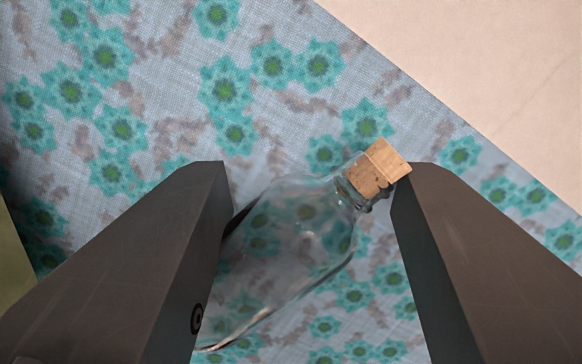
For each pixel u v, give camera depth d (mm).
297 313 148
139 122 115
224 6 100
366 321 149
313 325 151
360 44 103
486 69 104
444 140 114
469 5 97
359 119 112
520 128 112
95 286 65
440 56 103
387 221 128
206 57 106
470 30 100
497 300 60
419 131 113
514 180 120
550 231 128
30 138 118
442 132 113
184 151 119
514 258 69
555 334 55
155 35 104
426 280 78
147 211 84
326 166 120
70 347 54
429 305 76
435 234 75
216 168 99
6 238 109
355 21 100
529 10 97
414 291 87
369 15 99
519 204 123
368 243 132
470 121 111
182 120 114
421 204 84
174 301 66
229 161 120
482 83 106
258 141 117
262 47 104
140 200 88
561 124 111
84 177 124
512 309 59
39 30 104
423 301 80
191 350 76
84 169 123
